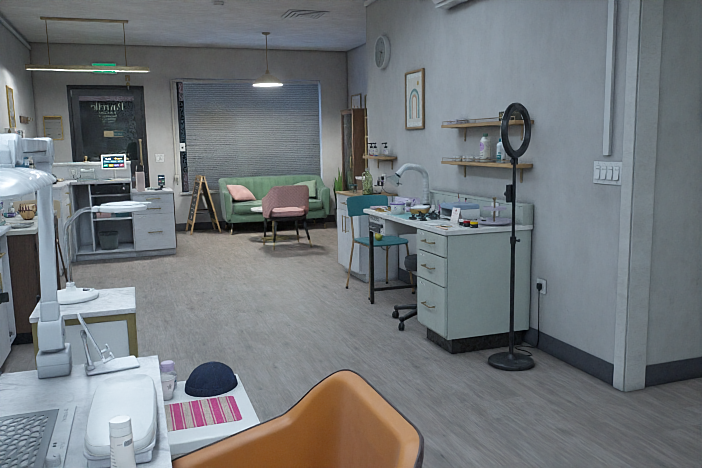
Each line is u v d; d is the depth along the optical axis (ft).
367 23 20.751
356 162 29.404
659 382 10.914
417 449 3.521
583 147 11.236
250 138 32.633
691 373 11.130
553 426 9.421
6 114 22.136
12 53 24.151
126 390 3.748
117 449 2.785
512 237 11.696
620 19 10.203
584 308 11.493
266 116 32.438
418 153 17.712
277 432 4.708
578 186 11.431
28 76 27.715
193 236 29.691
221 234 30.177
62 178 23.947
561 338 12.183
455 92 15.488
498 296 12.777
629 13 9.966
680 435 9.063
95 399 3.640
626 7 10.065
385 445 3.839
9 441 3.446
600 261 11.014
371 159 21.217
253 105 32.165
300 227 32.146
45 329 4.354
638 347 10.607
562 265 12.010
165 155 30.948
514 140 13.242
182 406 7.539
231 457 4.603
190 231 31.429
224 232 30.843
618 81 10.333
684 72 10.246
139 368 4.575
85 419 3.736
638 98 9.949
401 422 3.822
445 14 15.710
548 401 10.319
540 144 12.410
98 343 6.262
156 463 3.203
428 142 17.072
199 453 4.595
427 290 13.101
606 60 10.458
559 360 12.212
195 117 31.335
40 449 3.348
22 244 13.542
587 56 10.987
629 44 10.008
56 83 28.995
